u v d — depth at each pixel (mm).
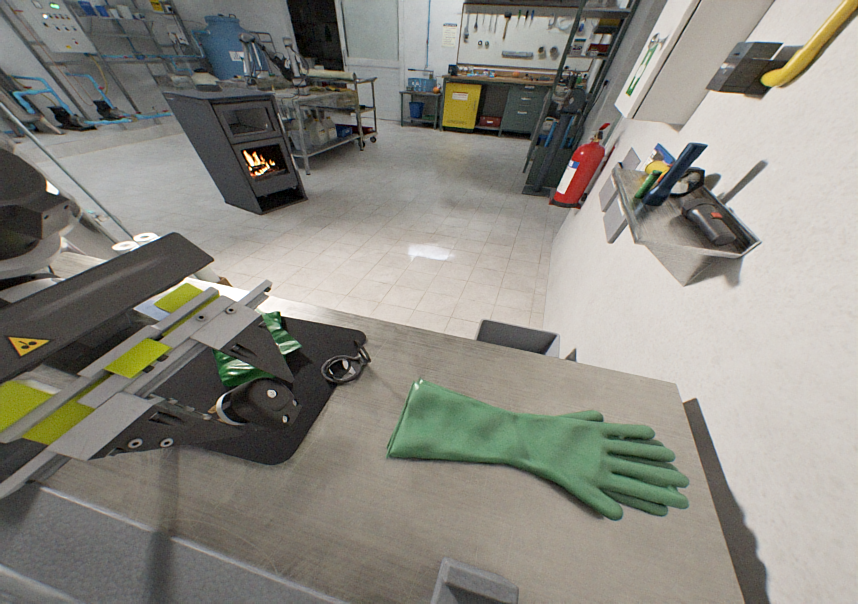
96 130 3789
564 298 1389
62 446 161
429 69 5019
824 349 311
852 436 266
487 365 464
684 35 682
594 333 906
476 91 4635
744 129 562
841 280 318
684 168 528
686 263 529
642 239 480
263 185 2370
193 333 202
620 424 379
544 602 267
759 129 523
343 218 2511
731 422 381
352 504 317
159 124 4154
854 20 416
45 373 420
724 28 659
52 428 166
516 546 296
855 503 250
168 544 279
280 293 1741
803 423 305
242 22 5168
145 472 332
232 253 2038
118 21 4051
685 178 618
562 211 2821
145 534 284
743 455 352
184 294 225
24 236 146
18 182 131
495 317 1664
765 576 291
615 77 2219
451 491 331
